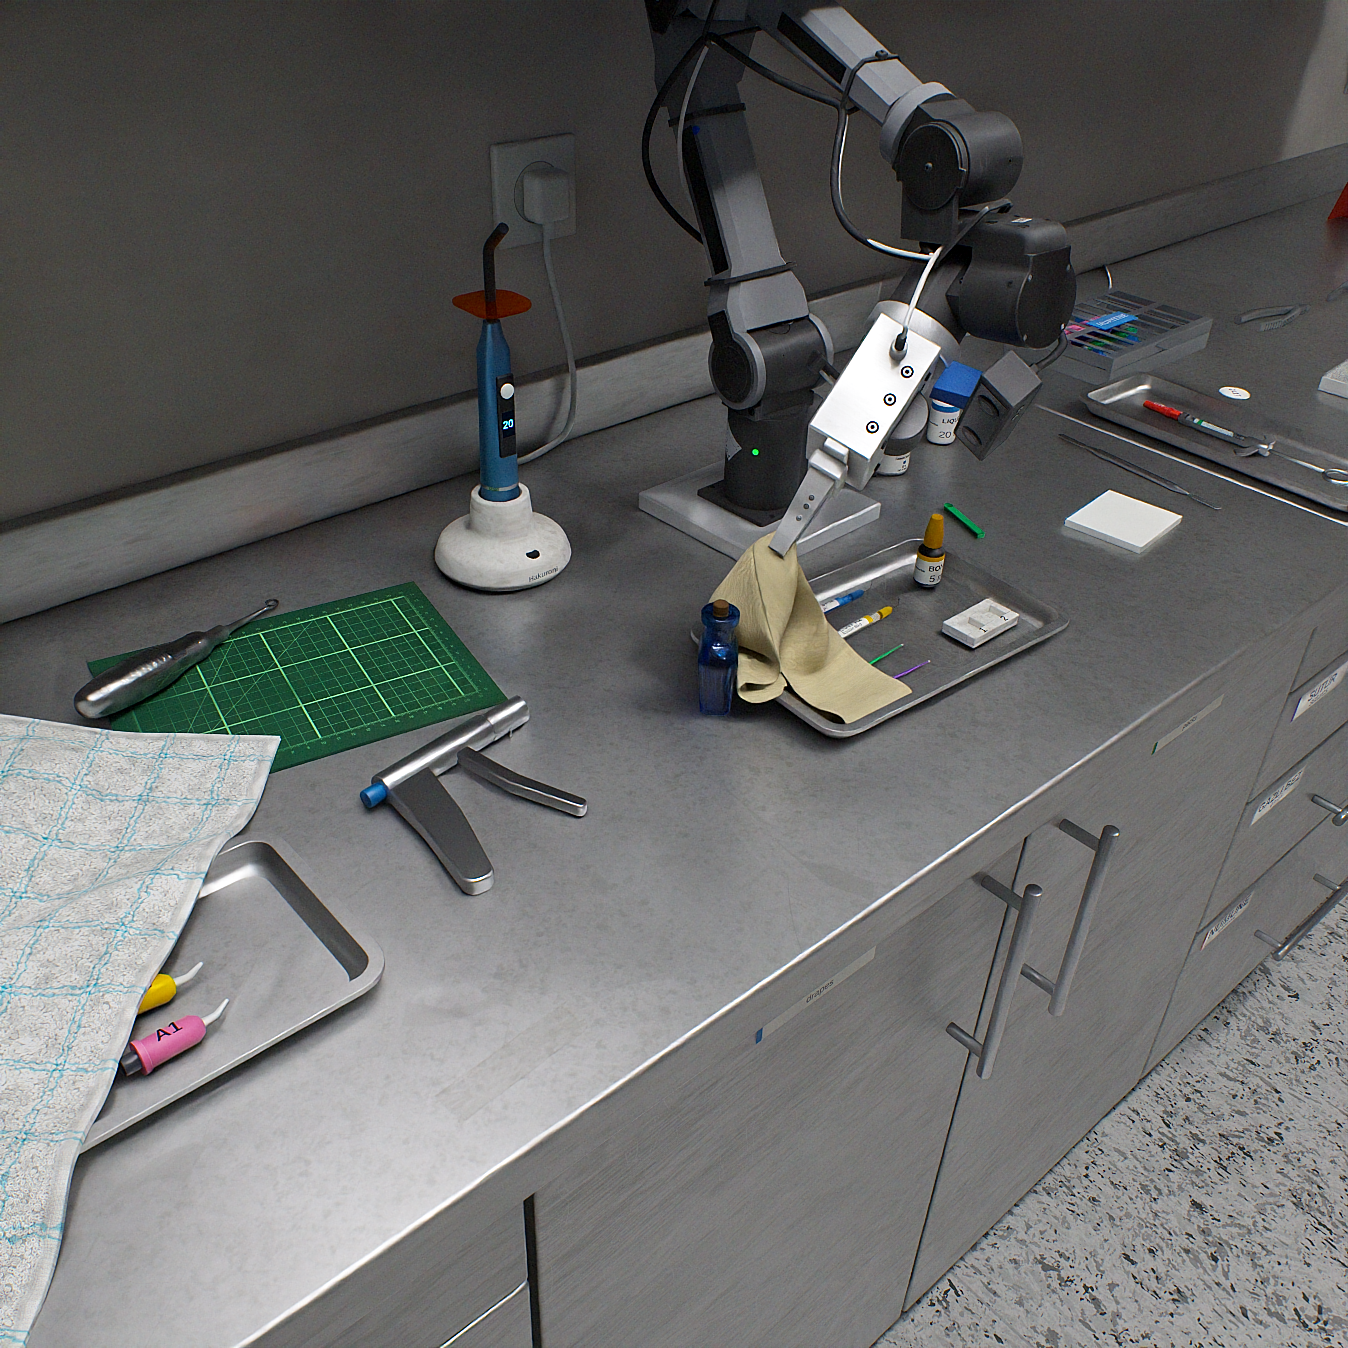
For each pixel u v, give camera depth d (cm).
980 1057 98.0
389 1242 54.6
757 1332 103.1
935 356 80.7
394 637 92.3
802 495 83.0
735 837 76.2
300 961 67.0
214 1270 53.3
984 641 93.7
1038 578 102.6
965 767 82.4
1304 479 118.8
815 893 72.6
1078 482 117.2
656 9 93.2
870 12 124.9
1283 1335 143.8
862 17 124.5
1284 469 120.4
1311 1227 154.8
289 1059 62.1
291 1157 57.8
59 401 90.1
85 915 66.3
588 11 104.0
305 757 80.8
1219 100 176.0
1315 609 102.1
